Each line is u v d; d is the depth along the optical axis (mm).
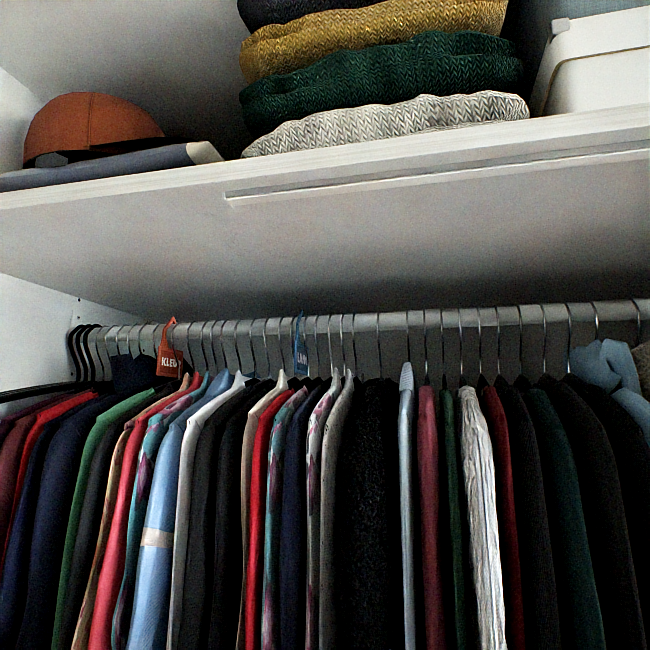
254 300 816
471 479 399
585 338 813
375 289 743
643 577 377
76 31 607
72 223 482
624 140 335
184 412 540
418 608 541
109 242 536
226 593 457
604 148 339
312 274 662
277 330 686
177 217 467
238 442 502
